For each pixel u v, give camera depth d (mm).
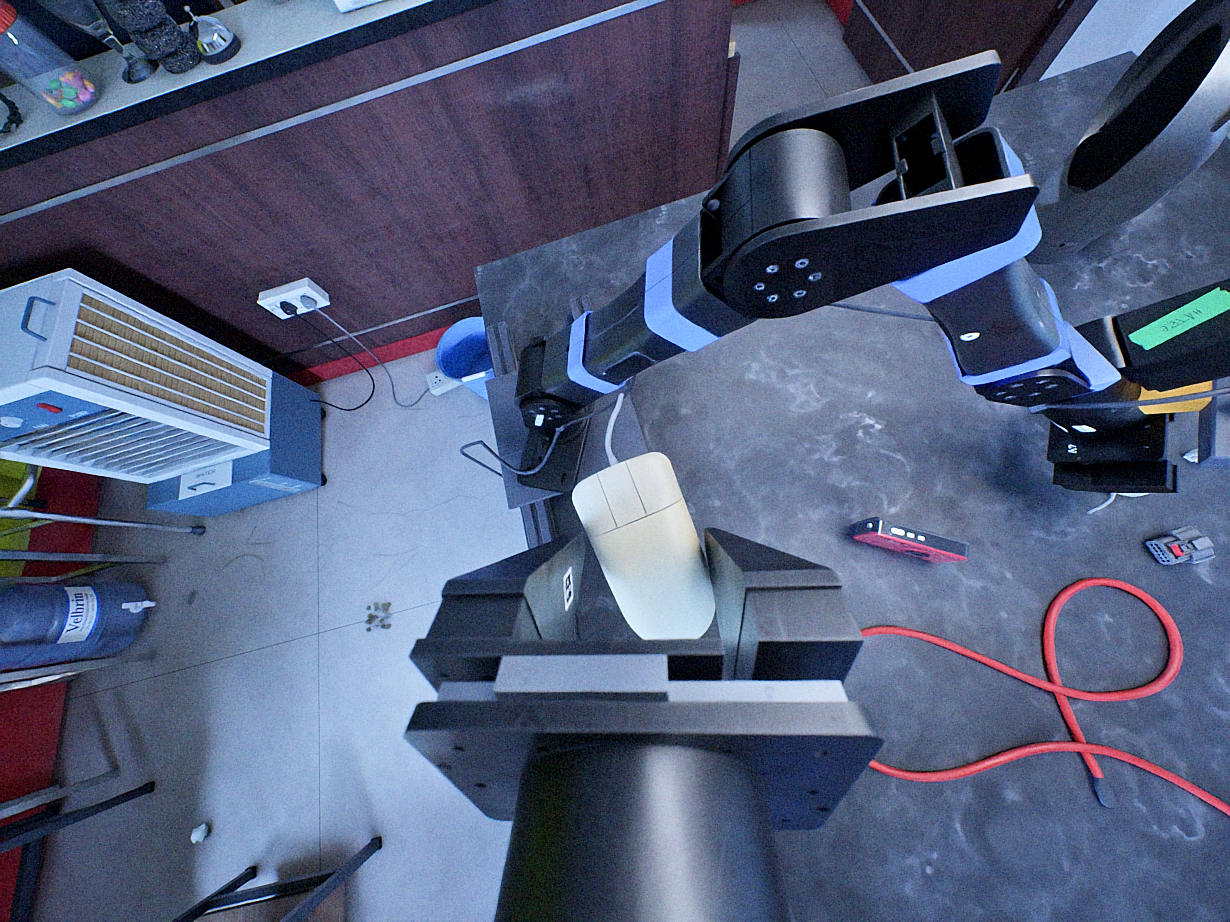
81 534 1663
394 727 1325
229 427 1253
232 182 998
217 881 1263
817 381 542
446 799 1245
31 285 974
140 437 1160
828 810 109
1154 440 349
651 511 189
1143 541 441
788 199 187
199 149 921
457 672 105
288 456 1433
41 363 893
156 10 713
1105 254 541
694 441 541
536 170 1151
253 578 1544
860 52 1793
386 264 1315
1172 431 469
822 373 545
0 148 795
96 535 1695
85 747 1440
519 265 667
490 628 109
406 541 1506
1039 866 378
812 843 404
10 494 1508
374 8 764
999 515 467
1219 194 544
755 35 2046
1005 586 446
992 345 267
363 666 1395
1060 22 1122
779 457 520
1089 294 528
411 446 1620
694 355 577
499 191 1181
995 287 216
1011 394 321
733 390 554
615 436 519
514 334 629
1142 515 448
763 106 1900
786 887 397
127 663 1512
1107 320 312
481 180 1140
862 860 395
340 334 1547
